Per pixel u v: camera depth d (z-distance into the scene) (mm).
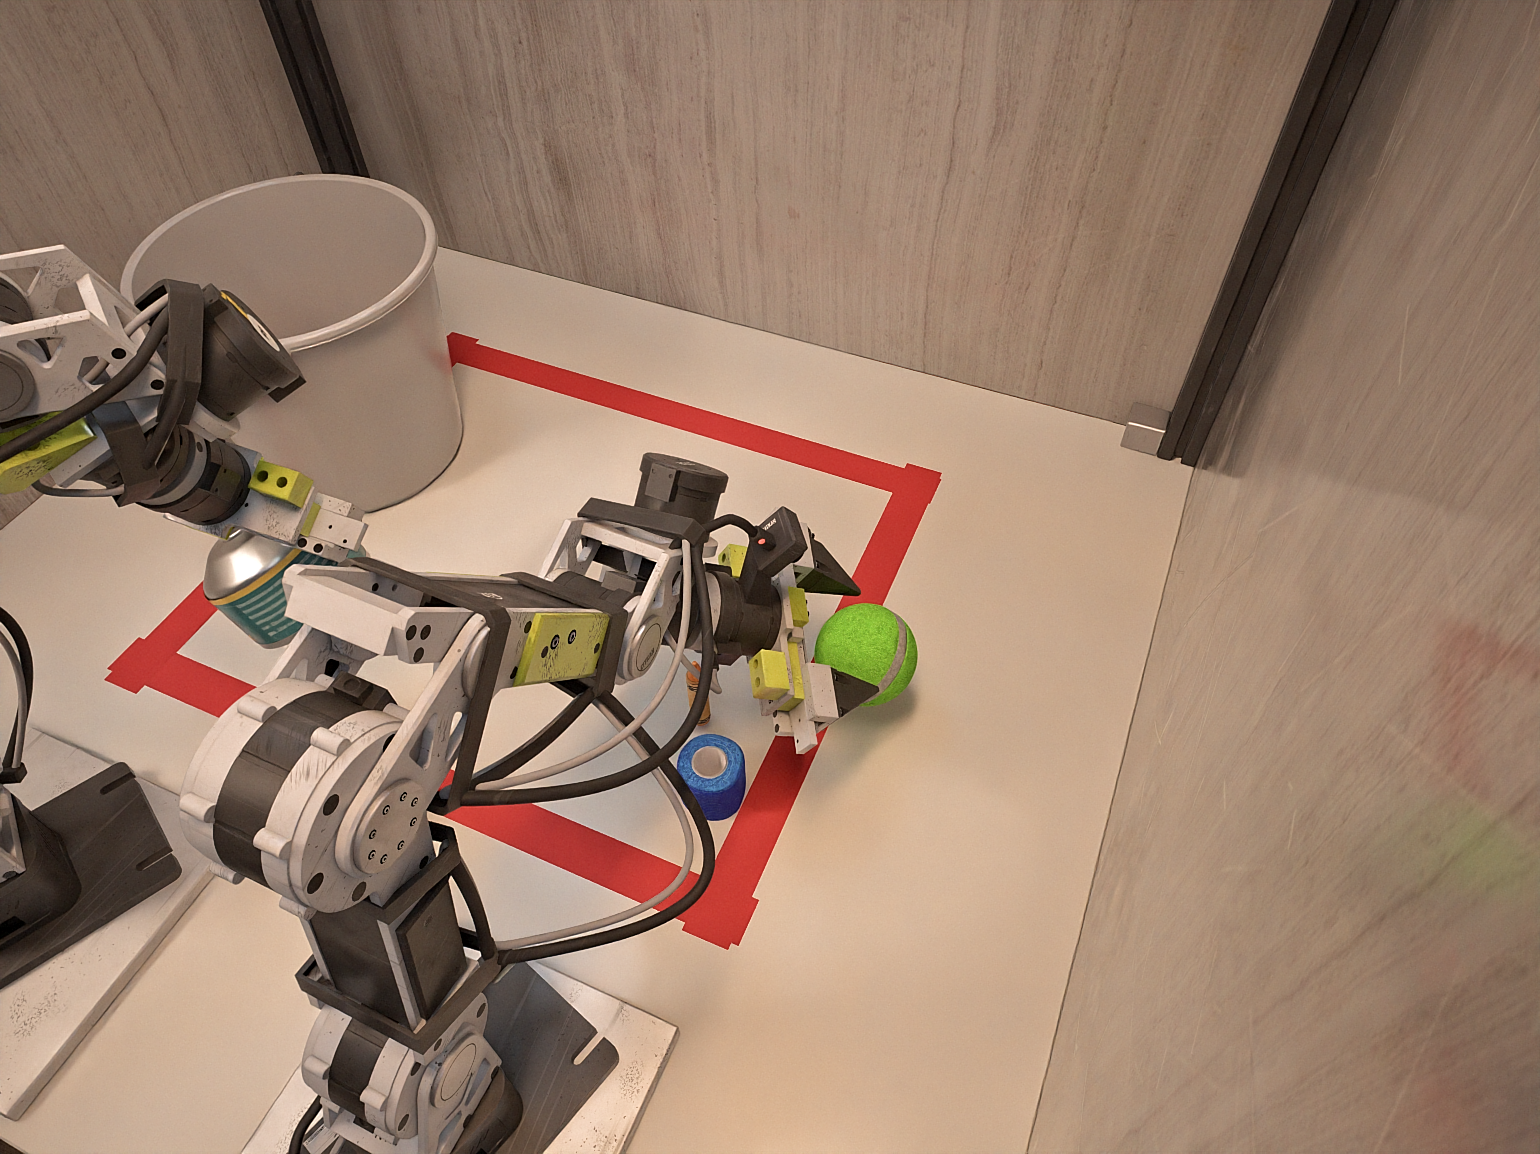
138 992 773
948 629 975
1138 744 814
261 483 674
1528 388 269
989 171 1001
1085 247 1018
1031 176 988
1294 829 344
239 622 777
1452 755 242
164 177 1122
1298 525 492
